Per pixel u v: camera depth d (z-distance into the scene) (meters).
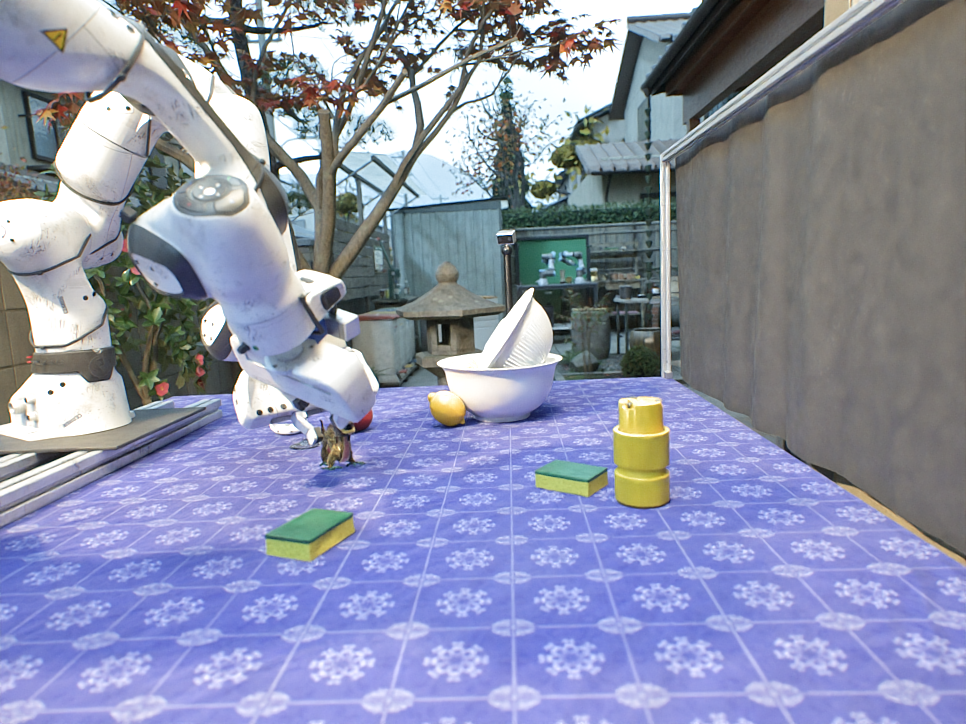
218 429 1.293
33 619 0.577
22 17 0.537
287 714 0.433
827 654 0.471
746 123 1.119
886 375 0.735
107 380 1.131
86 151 1.034
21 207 0.993
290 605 0.576
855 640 0.487
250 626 0.545
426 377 6.767
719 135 1.263
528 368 1.170
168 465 1.049
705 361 1.399
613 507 0.773
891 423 0.725
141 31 0.628
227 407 1.520
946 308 0.627
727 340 1.242
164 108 0.670
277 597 0.592
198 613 0.571
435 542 0.696
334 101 2.495
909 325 0.684
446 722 0.417
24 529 0.798
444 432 1.179
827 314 0.852
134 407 3.068
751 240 1.131
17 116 13.813
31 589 0.636
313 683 0.464
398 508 0.803
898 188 0.701
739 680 0.446
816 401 0.885
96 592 0.621
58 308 1.069
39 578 0.659
